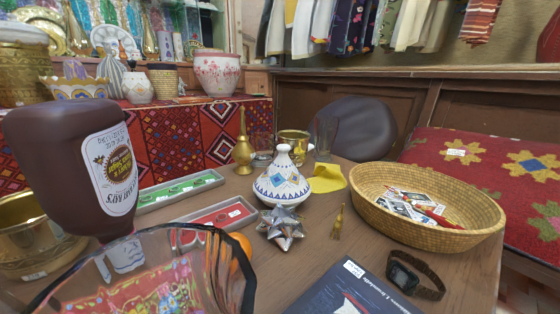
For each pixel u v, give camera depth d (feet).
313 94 5.869
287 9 5.146
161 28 5.798
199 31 6.468
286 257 1.006
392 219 1.056
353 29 4.688
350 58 6.230
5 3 4.030
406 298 0.830
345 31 4.363
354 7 4.539
